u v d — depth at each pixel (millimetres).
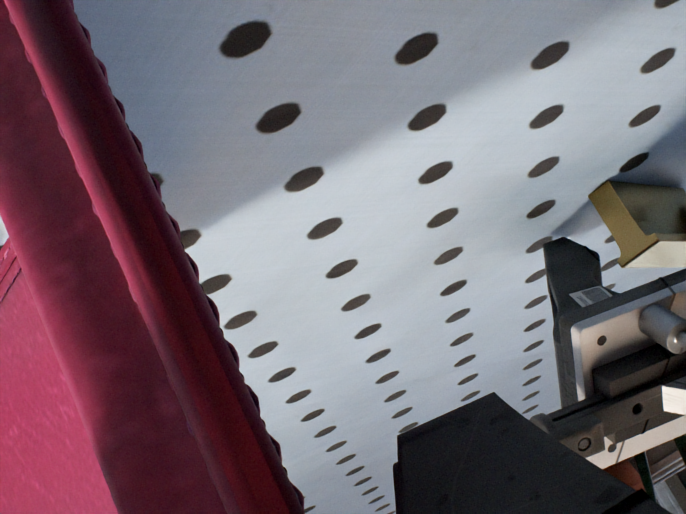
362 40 235
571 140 330
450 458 84
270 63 227
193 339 83
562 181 356
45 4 94
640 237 364
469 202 337
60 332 90
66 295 91
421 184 310
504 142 311
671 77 323
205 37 210
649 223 372
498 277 410
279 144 257
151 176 90
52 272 92
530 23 260
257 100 237
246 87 231
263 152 256
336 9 221
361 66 243
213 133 240
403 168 296
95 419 88
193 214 267
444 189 320
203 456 81
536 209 367
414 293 385
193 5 201
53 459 225
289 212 289
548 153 331
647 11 281
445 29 246
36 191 94
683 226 390
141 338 88
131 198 87
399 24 236
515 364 534
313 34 225
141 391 87
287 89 238
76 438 218
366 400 473
